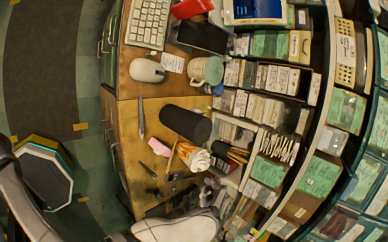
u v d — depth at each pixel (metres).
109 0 0.664
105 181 1.081
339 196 0.192
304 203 0.322
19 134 0.463
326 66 0.277
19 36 0.291
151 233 0.104
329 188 0.249
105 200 1.117
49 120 0.644
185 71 0.434
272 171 0.409
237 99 0.495
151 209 0.512
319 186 0.280
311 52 0.408
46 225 0.077
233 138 0.584
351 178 0.169
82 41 0.666
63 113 0.714
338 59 0.200
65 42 0.581
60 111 0.695
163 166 0.494
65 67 0.642
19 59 0.358
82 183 0.916
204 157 0.421
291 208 0.360
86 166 0.924
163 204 0.555
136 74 0.302
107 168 1.071
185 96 0.468
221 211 0.164
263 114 0.436
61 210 0.764
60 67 0.616
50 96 0.617
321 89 0.346
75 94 0.748
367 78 0.131
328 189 0.252
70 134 0.783
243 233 0.805
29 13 0.274
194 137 0.311
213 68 0.370
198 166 0.410
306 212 0.310
